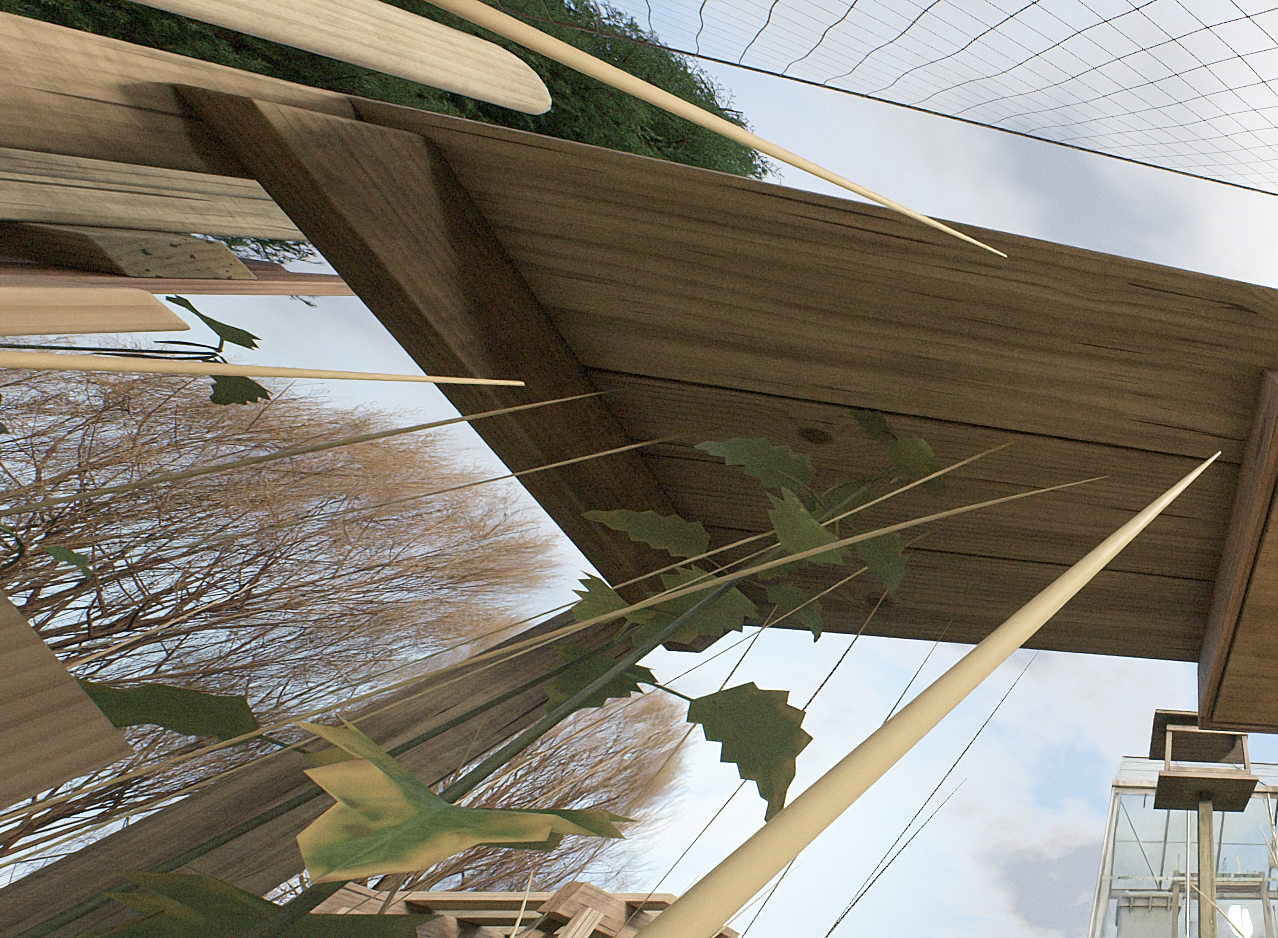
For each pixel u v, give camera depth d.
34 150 0.228
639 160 0.333
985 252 0.377
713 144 5.002
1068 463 0.497
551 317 0.392
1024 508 0.530
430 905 1.046
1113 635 0.671
